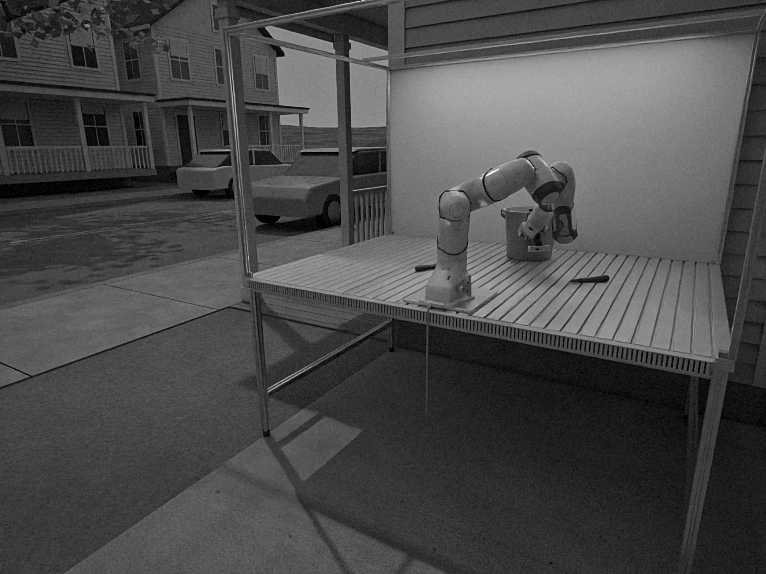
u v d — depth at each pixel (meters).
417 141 3.001
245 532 1.834
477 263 2.405
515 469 2.170
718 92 2.186
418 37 2.906
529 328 1.555
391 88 3.010
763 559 1.686
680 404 2.637
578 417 2.576
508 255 2.504
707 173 2.275
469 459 2.243
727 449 2.291
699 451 1.405
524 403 2.722
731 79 2.152
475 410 2.657
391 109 3.042
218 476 2.150
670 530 1.817
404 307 1.773
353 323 3.958
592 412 2.622
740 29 2.083
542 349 2.961
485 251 2.674
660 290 1.926
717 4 2.175
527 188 1.777
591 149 2.507
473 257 2.535
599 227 2.572
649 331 1.509
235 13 3.931
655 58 2.278
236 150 2.075
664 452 2.275
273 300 4.582
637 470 2.153
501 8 2.634
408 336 3.439
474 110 2.774
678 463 2.196
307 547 1.762
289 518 1.901
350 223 5.701
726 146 2.215
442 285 1.742
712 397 1.355
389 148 3.096
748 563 1.671
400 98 2.994
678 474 2.123
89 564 1.702
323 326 3.910
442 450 2.312
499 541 1.777
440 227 1.747
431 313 1.720
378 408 2.690
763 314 2.356
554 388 2.885
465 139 2.840
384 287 2.017
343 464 2.220
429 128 2.940
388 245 2.870
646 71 2.308
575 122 2.517
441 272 1.780
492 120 2.734
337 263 2.443
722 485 2.052
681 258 2.409
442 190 2.989
